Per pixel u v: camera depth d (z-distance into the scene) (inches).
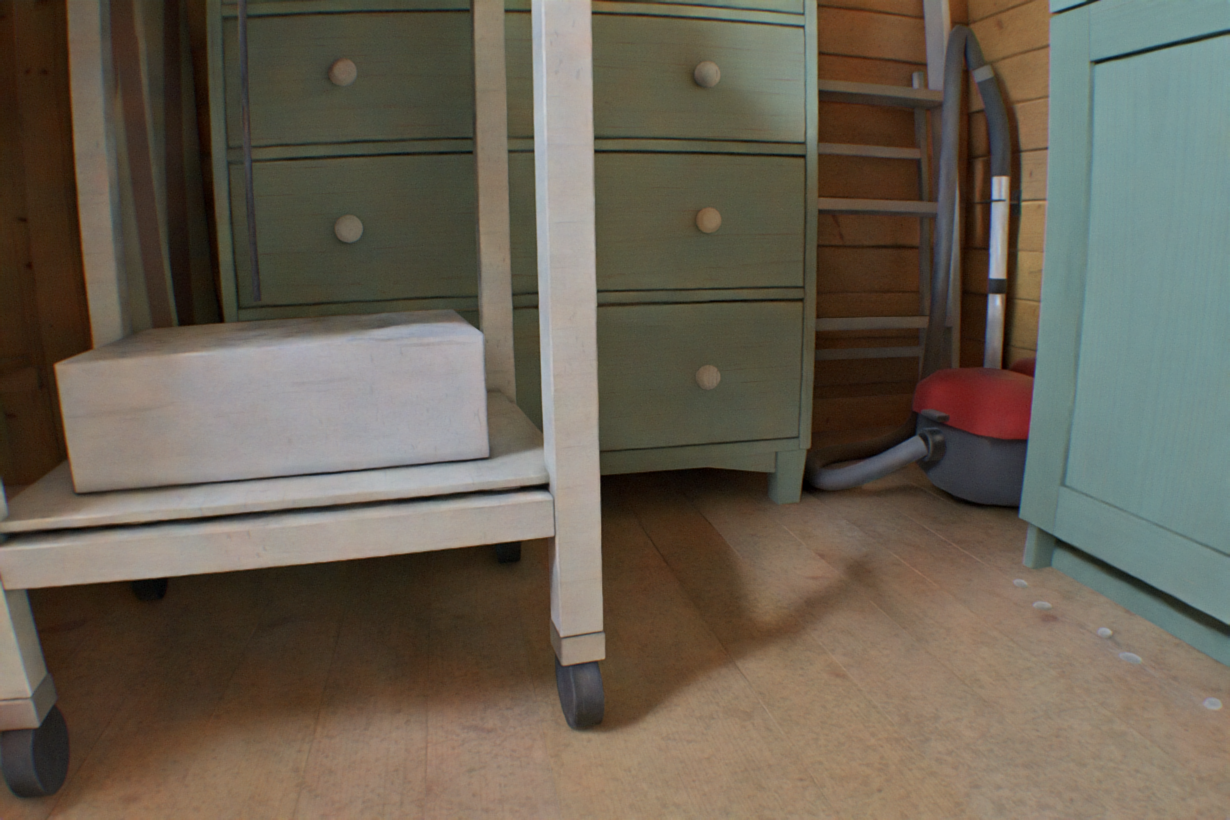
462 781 21.27
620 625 30.66
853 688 25.48
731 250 40.13
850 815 19.35
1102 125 27.23
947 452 41.42
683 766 21.86
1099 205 27.94
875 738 22.63
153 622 30.22
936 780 20.44
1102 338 28.47
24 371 46.55
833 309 59.50
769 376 42.09
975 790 19.85
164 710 24.07
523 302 38.70
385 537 20.64
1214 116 22.21
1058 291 30.38
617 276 39.27
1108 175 27.28
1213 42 21.76
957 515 41.46
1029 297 53.34
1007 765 20.75
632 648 28.83
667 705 25.04
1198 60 22.46
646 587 34.07
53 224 45.70
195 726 23.30
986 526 39.63
